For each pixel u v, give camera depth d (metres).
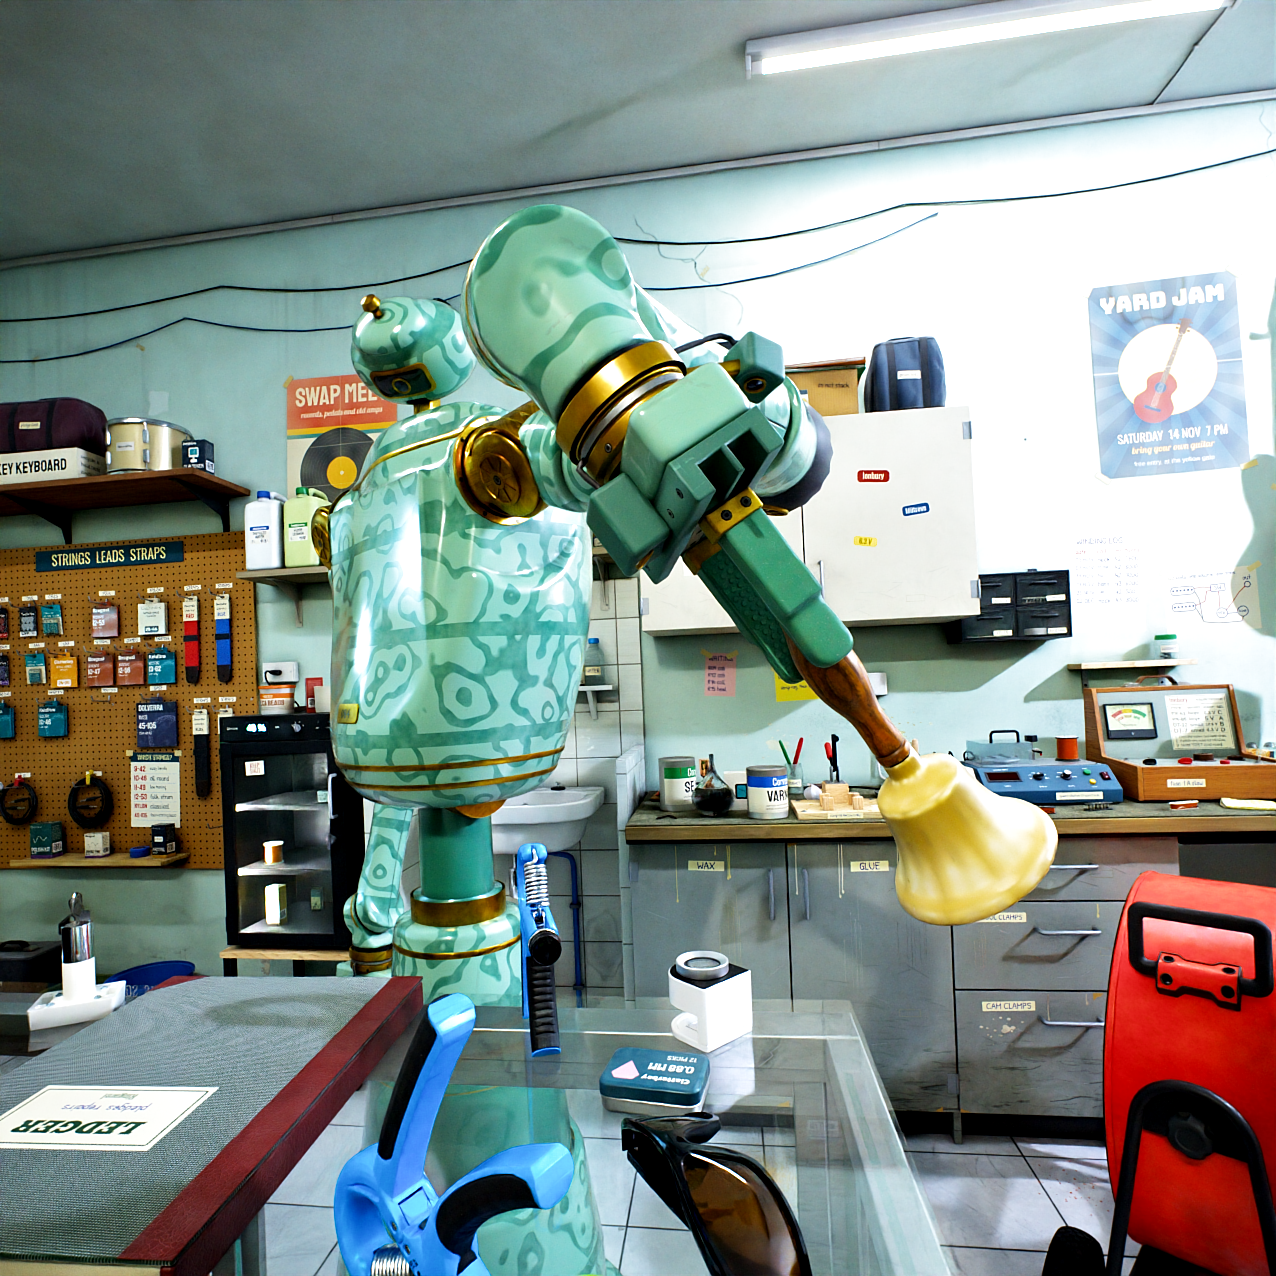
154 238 2.736
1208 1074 1.111
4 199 2.490
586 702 2.508
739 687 2.448
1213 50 2.087
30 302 2.827
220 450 2.711
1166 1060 1.148
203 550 2.692
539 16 1.897
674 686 2.477
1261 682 2.237
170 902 2.720
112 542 2.743
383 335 0.893
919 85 2.173
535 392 0.352
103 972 2.755
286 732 2.220
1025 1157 1.761
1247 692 2.242
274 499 2.679
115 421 2.449
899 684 2.380
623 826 2.024
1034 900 1.785
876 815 1.836
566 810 2.135
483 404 0.871
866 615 2.094
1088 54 2.087
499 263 0.328
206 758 2.663
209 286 2.725
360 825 2.286
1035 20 1.906
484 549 0.841
